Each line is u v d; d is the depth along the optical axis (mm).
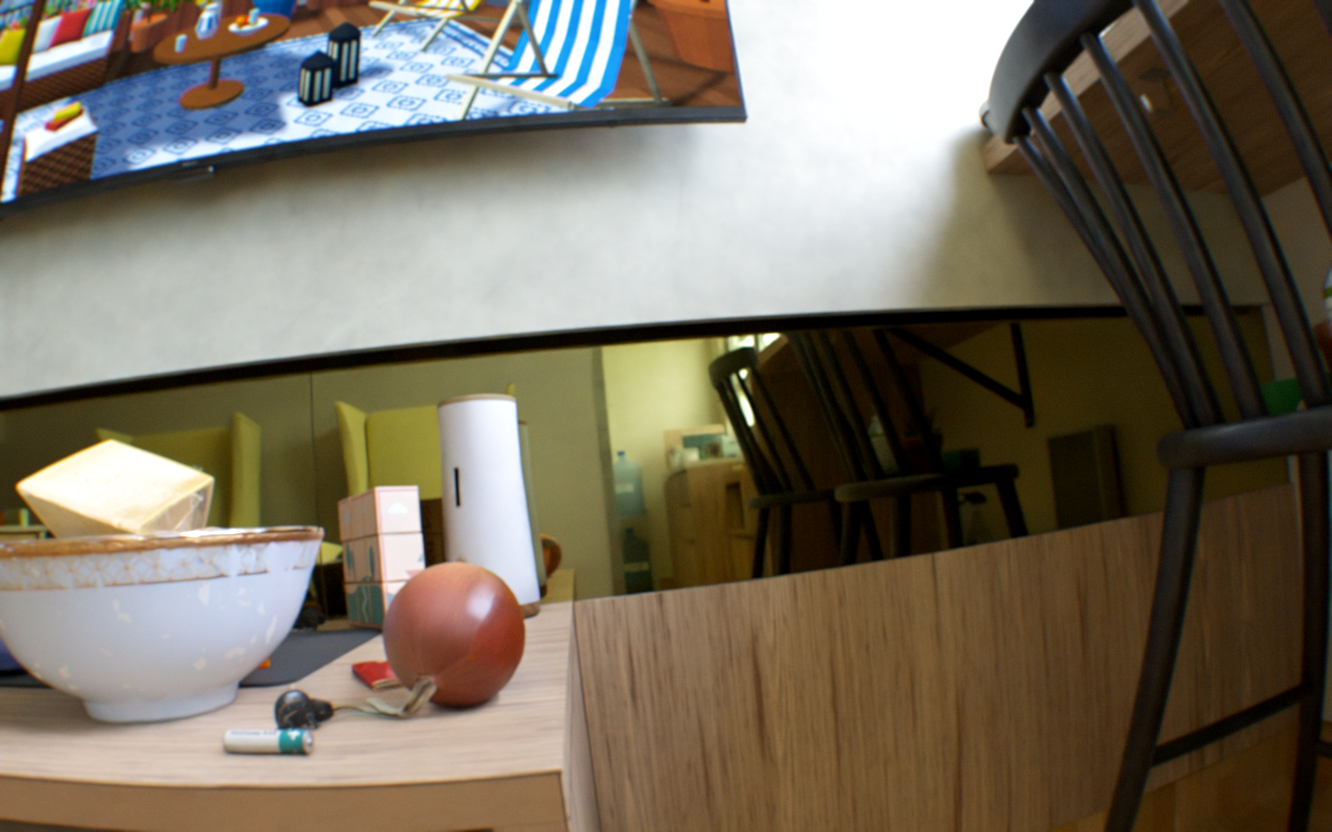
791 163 869
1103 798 879
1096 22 479
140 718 317
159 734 301
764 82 879
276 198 777
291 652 543
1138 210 945
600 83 779
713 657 831
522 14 777
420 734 310
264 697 391
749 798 817
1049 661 889
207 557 311
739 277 841
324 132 729
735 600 843
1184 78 429
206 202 764
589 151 835
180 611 303
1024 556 900
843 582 862
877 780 840
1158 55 606
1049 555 906
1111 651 904
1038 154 677
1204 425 536
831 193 871
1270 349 1025
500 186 816
